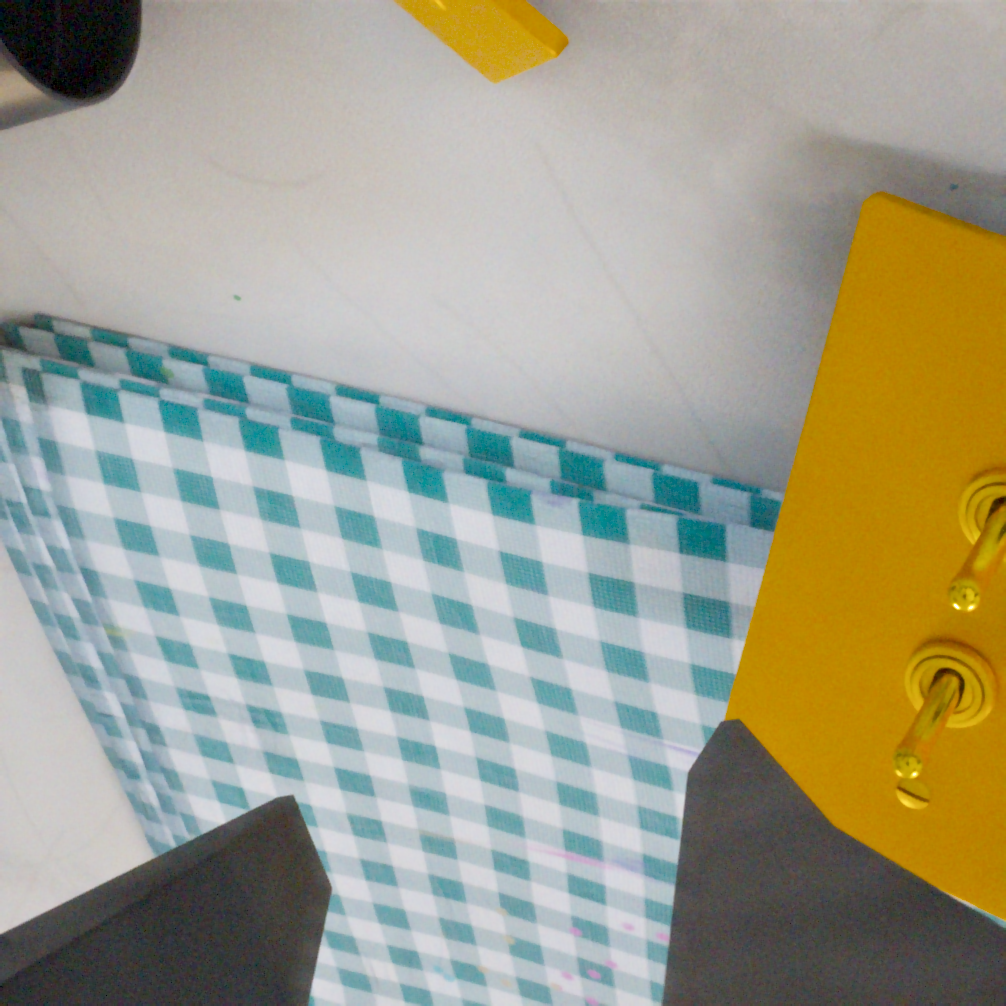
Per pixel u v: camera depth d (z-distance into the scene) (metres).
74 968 0.149
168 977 0.159
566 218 0.368
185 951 0.162
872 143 0.329
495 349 0.399
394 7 0.350
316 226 0.396
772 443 0.386
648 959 0.516
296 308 0.415
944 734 0.360
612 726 0.449
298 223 0.398
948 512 0.341
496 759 0.480
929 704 0.350
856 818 0.377
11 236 0.437
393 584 0.445
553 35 0.280
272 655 0.482
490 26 0.298
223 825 0.177
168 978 0.159
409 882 0.535
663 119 0.343
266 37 0.367
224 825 0.177
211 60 0.377
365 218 0.389
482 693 0.462
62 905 0.161
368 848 0.530
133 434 0.446
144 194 0.410
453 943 0.550
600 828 0.483
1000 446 0.331
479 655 0.451
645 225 0.361
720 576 0.400
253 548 0.456
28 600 0.541
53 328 0.451
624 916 0.506
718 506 0.398
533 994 0.554
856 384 0.339
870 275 0.329
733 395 0.381
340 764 0.507
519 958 0.543
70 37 0.367
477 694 0.463
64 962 0.148
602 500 0.403
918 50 0.314
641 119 0.345
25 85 0.333
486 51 0.322
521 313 0.389
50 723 0.584
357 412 0.424
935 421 0.335
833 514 0.352
